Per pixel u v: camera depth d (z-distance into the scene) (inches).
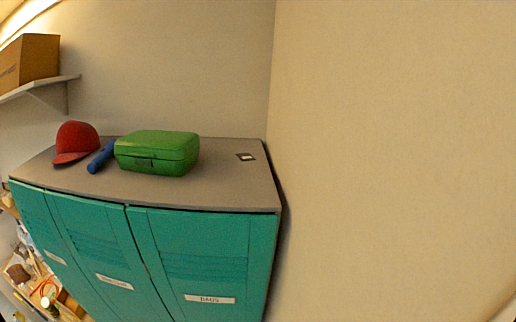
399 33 4.09
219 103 28.63
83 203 12.90
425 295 2.77
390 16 4.25
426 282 2.91
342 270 6.99
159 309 18.96
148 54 24.86
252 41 25.87
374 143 5.87
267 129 29.67
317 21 10.10
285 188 17.68
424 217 3.54
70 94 24.65
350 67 7.15
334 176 8.69
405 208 4.27
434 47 2.98
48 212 12.95
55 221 13.39
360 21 5.92
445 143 3.08
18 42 9.73
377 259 5.04
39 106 23.74
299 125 14.21
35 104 23.31
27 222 13.34
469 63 2.09
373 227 5.56
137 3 21.38
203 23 24.23
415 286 3.21
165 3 22.23
